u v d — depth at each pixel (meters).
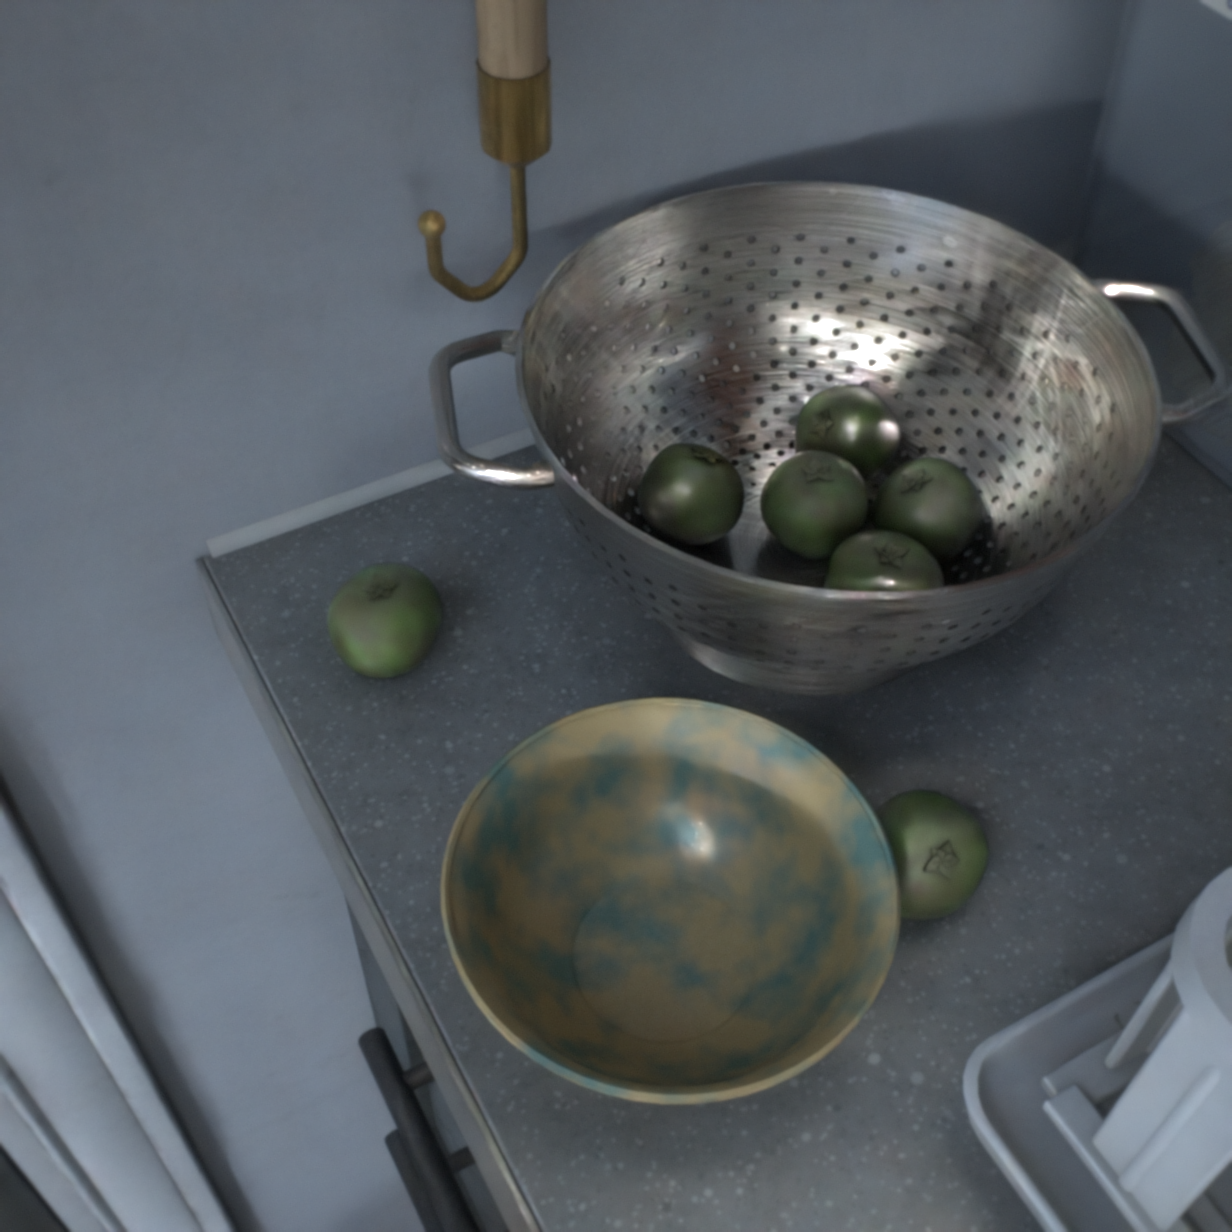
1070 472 0.562
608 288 0.583
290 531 0.614
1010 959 0.490
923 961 0.489
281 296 0.539
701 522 0.565
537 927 0.478
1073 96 0.680
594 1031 0.459
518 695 0.560
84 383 0.523
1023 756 0.545
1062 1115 0.421
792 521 0.561
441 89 0.513
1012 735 0.551
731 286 0.616
